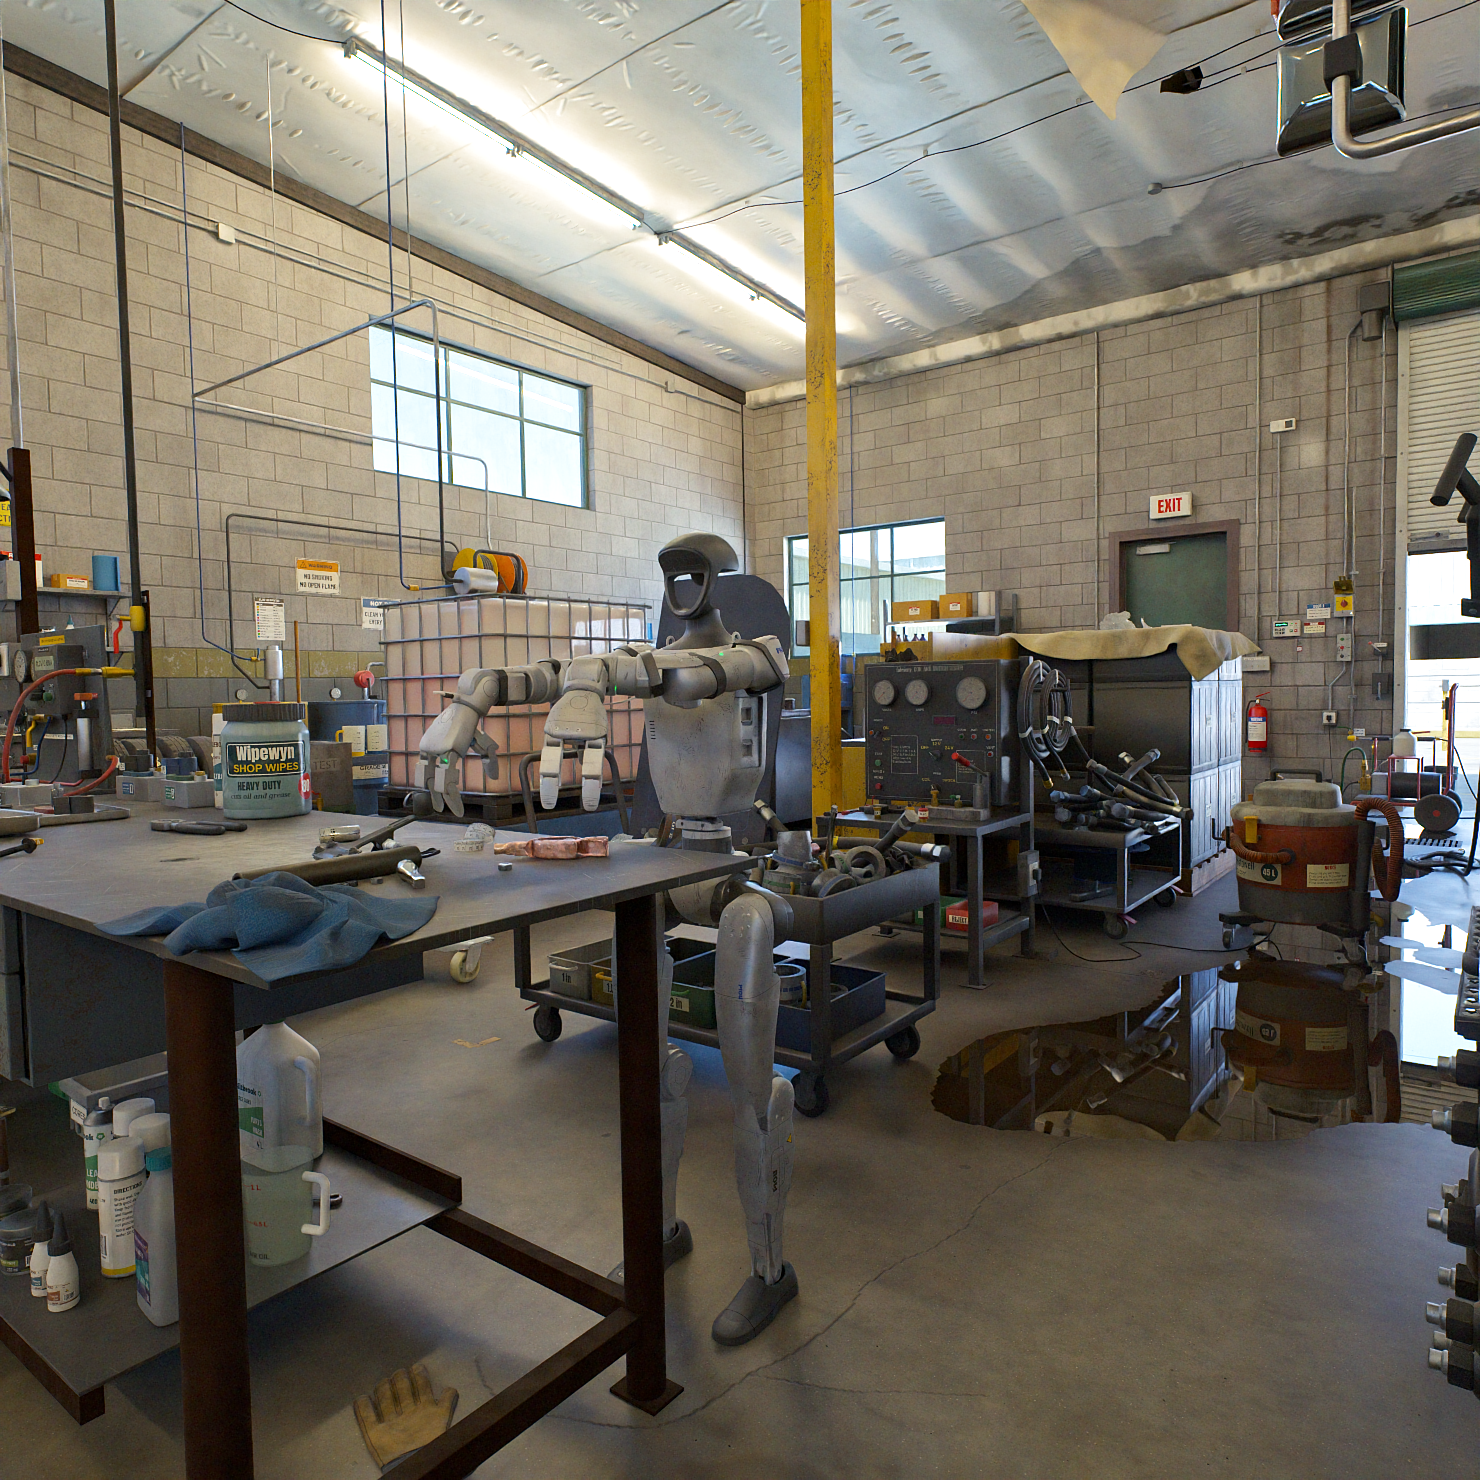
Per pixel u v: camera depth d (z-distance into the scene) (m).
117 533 6.407
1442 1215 0.902
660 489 10.480
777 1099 1.687
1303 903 3.835
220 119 6.553
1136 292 8.823
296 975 0.858
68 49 5.922
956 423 10.220
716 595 3.365
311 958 0.854
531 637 4.996
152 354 6.556
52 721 2.710
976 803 3.689
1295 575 8.456
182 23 5.676
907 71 5.984
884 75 6.015
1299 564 8.434
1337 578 8.273
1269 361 8.495
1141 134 6.506
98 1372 1.364
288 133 6.688
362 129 6.625
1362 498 8.141
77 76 6.152
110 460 6.370
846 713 11.169
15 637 5.978
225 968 0.883
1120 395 9.239
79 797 2.007
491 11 5.509
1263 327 8.510
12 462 2.843
